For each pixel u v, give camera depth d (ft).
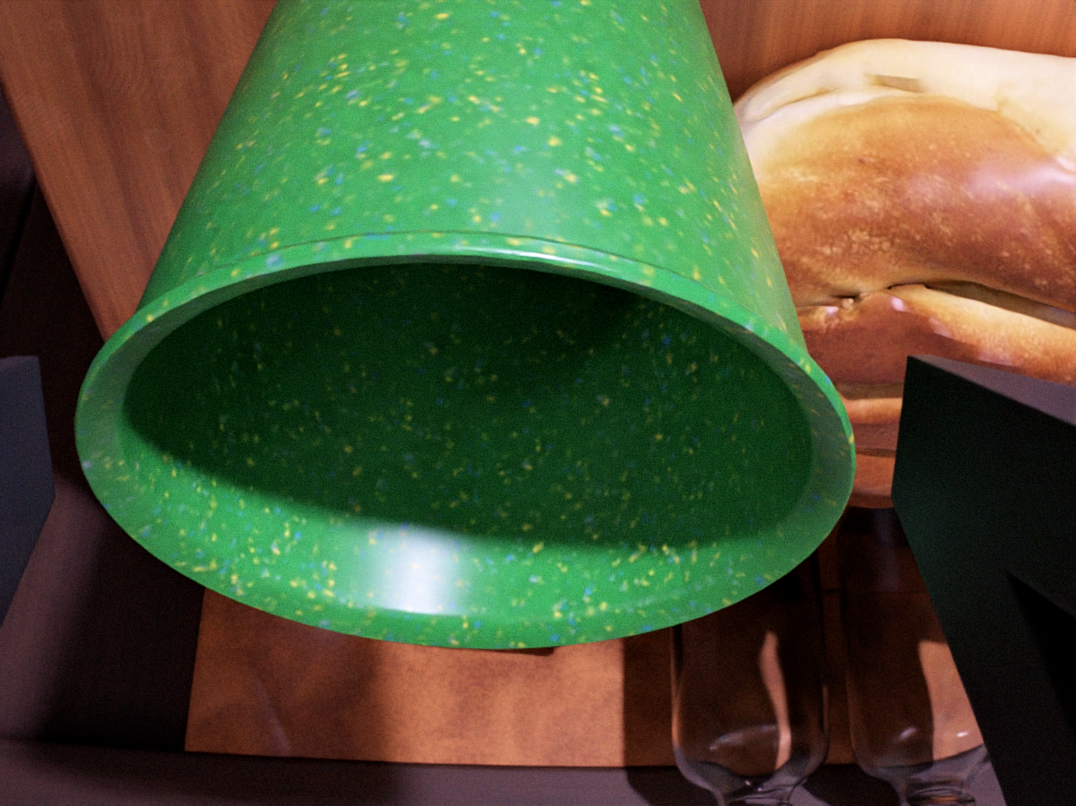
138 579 1.415
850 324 0.752
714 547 0.577
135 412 0.505
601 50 0.484
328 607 0.601
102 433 0.482
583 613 0.607
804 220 0.731
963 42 0.768
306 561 0.599
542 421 0.650
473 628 0.615
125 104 0.820
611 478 0.626
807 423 0.476
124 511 0.526
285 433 0.610
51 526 1.447
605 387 0.645
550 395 0.654
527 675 1.308
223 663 1.310
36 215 1.686
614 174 0.439
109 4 0.752
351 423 0.635
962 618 0.267
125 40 0.776
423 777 1.245
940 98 0.730
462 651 1.321
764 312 0.449
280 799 1.230
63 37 0.772
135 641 1.377
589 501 0.626
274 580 0.587
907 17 0.755
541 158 0.433
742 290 0.443
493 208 0.414
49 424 1.517
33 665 1.358
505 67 0.462
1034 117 0.711
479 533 0.630
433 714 1.285
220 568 0.571
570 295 0.673
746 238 0.471
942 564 0.277
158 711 1.336
